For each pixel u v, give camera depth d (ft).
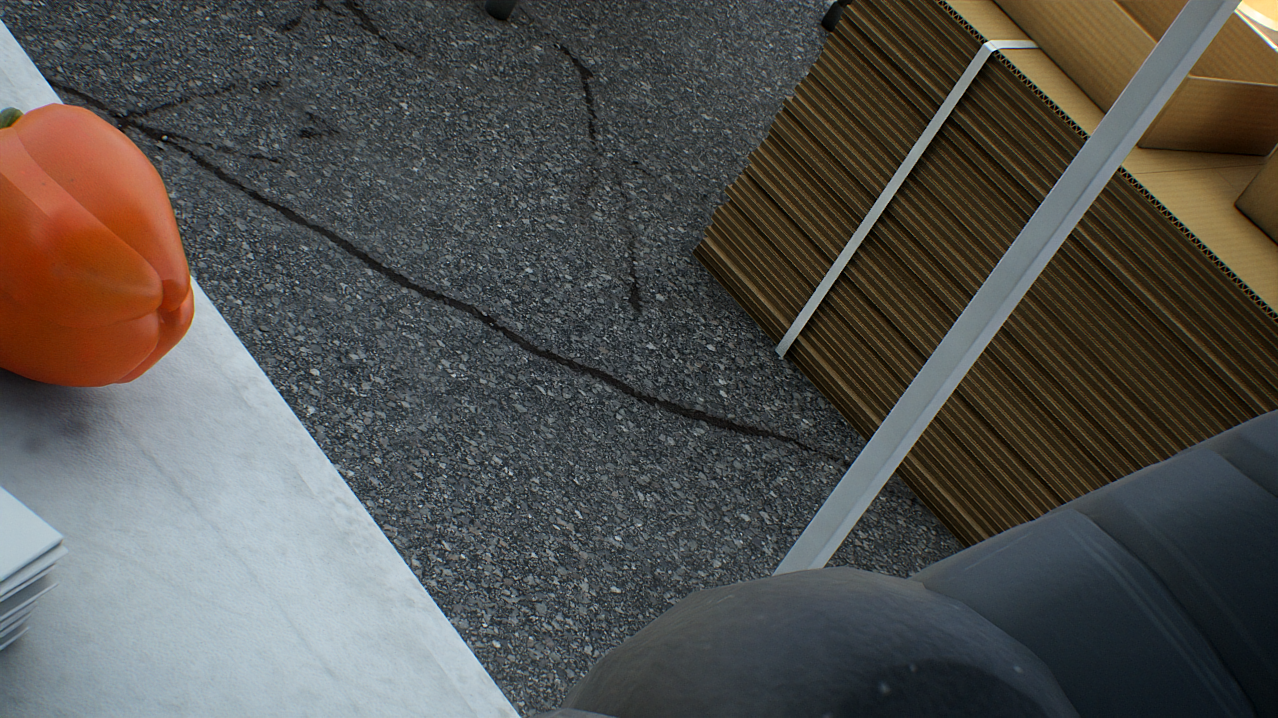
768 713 0.266
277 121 8.130
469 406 7.419
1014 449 8.018
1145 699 0.283
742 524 7.646
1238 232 7.703
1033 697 0.274
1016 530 0.303
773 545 7.640
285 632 2.473
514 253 8.219
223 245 7.438
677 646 0.279
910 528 8.105
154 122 7.769
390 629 2.553
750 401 8.228
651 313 8.353
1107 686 0.283
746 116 9.888
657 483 7.591
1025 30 8.119
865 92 8.258
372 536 2.655
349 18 8.908
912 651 0.272
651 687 0.276
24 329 2.454
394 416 7.197
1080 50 7.969
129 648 2.350
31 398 2.557
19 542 2.212
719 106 9.838
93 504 2.480
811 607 0.278
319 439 6.942
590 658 6.782
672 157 9.303
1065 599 0.289
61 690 2.267
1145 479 0.307
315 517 2.633
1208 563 0.297
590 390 7.807
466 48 9.169
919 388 6.520
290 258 7.558
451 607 6.660
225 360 2.766
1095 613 0.289
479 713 2.521
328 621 2.516
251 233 7.559
